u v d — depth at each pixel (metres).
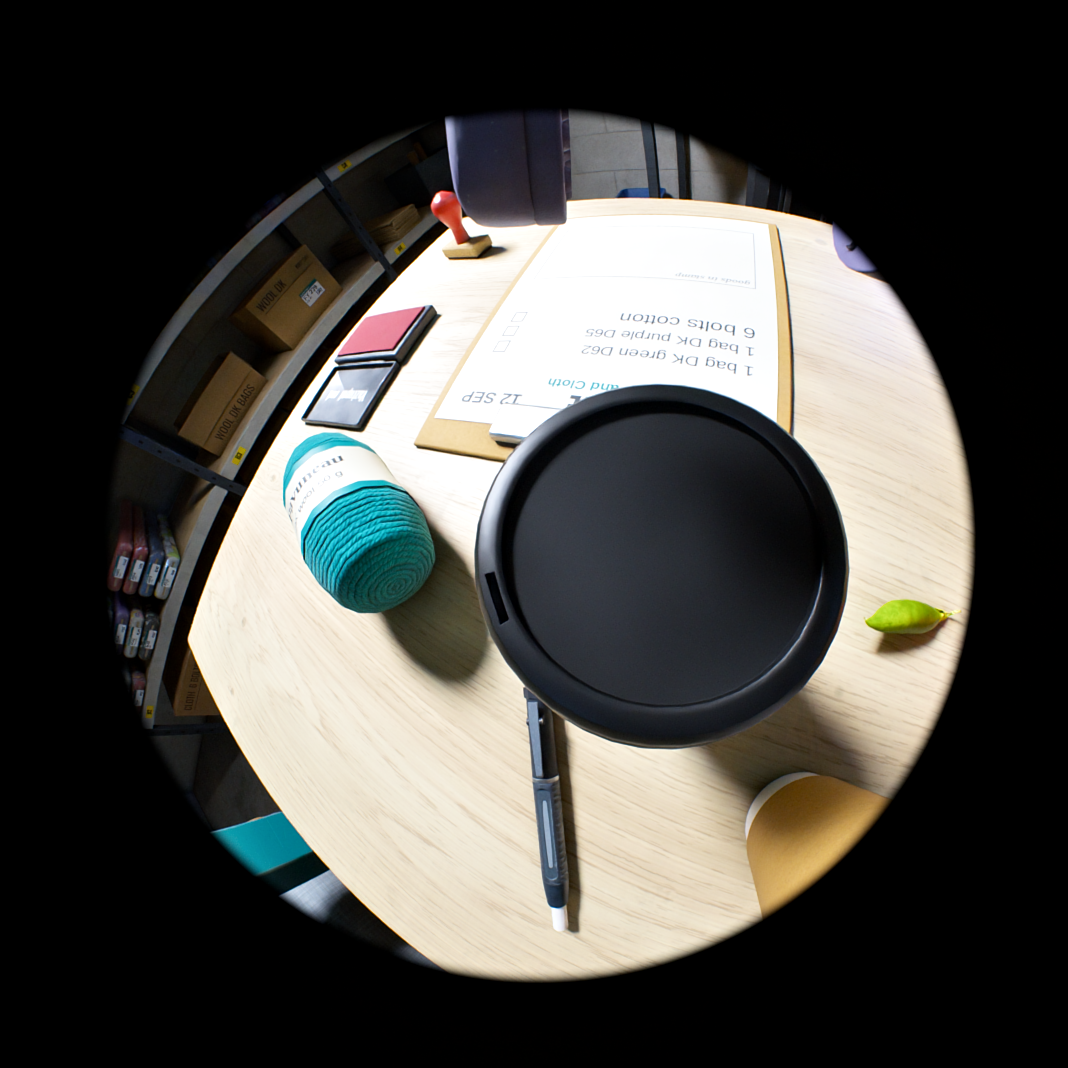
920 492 0.112
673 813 0.111
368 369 0.270
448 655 0.162
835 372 0.144
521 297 0.232
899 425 0.123
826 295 0.159
